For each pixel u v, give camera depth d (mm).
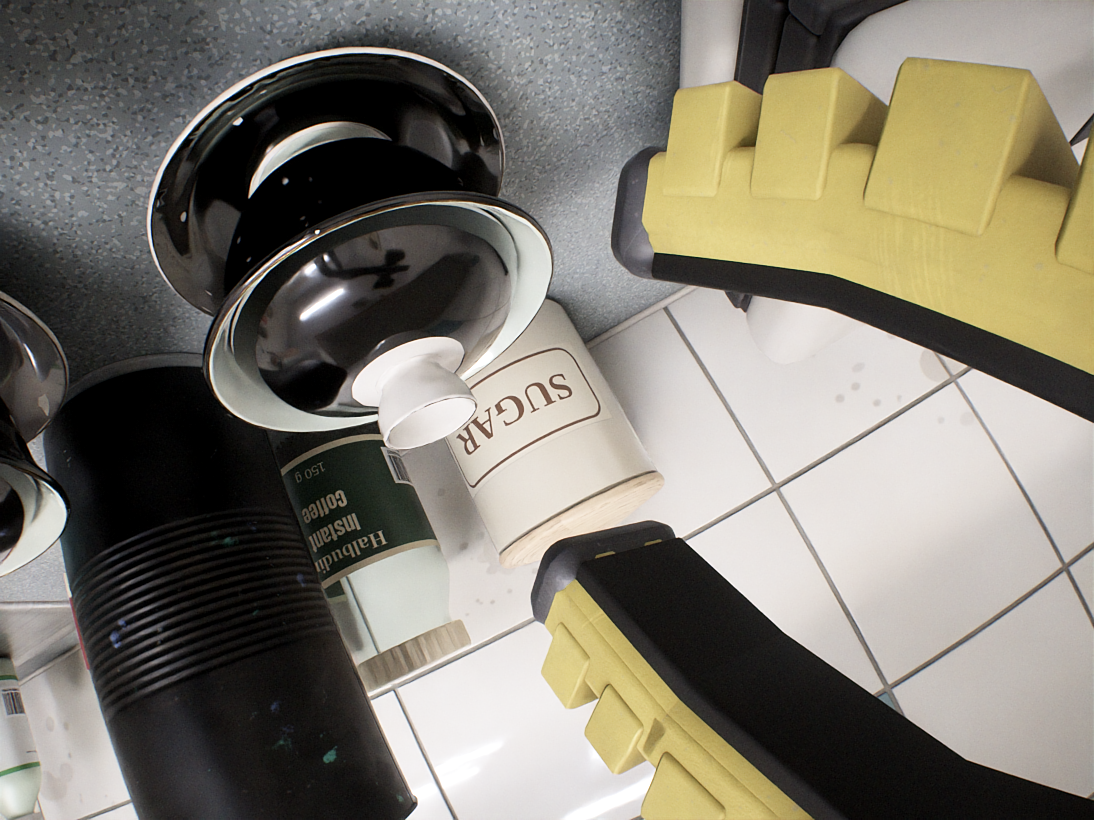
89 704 452
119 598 174
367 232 122
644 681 62
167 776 157
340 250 121
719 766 53
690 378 403
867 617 346
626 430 306
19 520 134
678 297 413
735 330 403
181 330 210
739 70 159
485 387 297
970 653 326
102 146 131
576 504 276
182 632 173
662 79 213
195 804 154
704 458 389
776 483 379
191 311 204
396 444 153
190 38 120
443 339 147
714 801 53
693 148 51
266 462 234
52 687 465
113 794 428
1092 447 332
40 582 323
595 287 349
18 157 119
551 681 75
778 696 57
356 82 145
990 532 338
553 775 365
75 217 144
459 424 161
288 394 146
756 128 50
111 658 170
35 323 140
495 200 129
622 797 353
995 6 100
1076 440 336
